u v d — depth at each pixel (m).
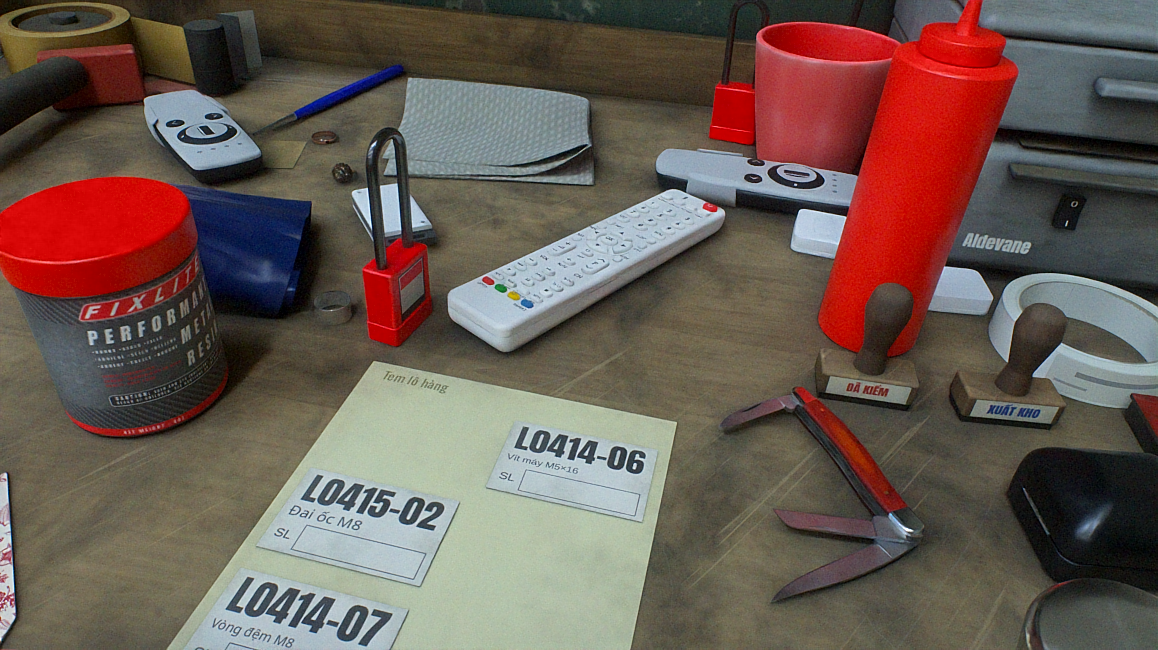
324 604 0.306
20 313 0.442
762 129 0.625
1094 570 0.324
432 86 0.674
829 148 0.603
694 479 0.370
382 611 0.305
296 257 0.495
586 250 0.485
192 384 0.373
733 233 0.557
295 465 0.364
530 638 0.300
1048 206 0.484
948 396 0.428
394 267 0.417
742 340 0.458
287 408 0.393
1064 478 0.335
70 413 0.369
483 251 0.520
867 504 0.359
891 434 0.402
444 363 0.427
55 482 0.349
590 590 0.318
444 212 0.559
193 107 0.628
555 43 0.735
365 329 0.447
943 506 0.365
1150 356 0.460
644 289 0.495
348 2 0.745
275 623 0.299
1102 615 0.170
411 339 0.442
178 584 0.312
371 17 0.749
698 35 0.718
